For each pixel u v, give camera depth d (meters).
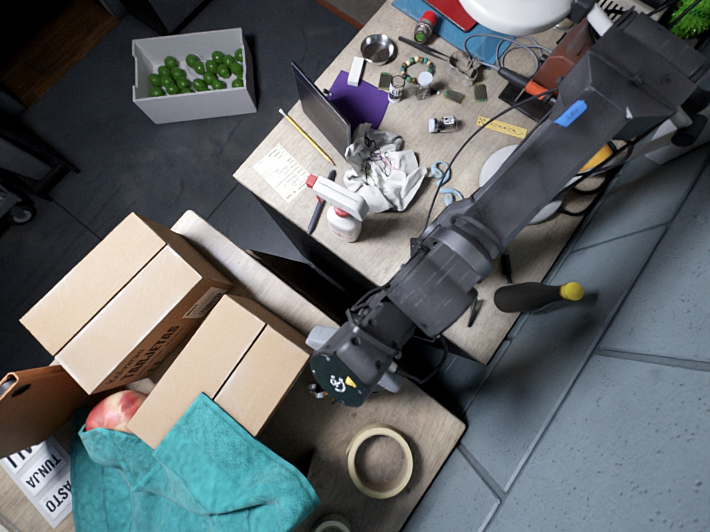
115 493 0.491
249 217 1.460
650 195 0.498
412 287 0.248
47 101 1.565
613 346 0.364
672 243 0.389
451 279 0.249
